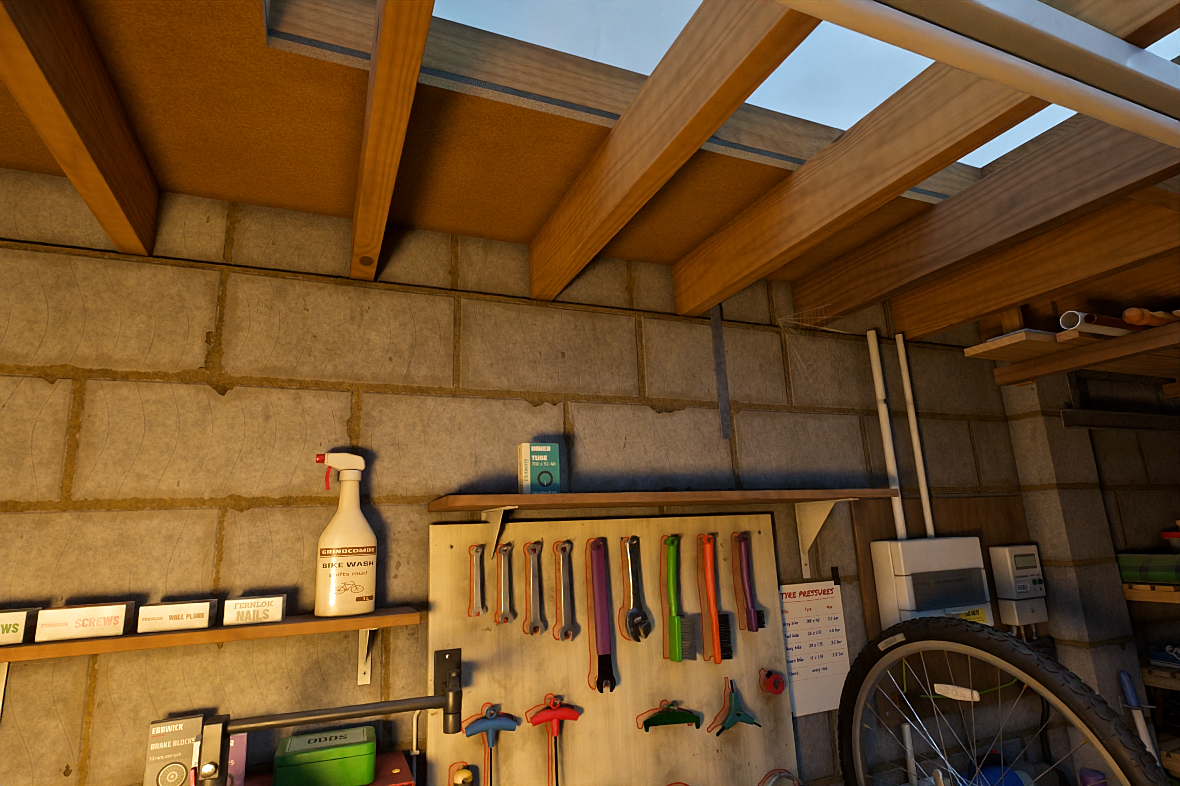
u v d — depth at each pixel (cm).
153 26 82.7
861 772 134.4
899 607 155.1
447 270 140.1
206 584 107.2
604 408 144.5
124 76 91.2
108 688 99.1
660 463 147.1
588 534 132.0
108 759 97.3
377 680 114.1
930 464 182.0
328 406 121.2
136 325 111.6
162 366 111.8
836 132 130.3
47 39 71.4
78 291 109.3
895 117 101.0
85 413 105.9
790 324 176.8
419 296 133.2
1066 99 69.1
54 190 113.9
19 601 97.3
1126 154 105.1
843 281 161.7
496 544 124.0
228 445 113.1
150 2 79.1
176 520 107.5
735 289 143.7
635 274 159.8
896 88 119.7
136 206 106.8
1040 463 190.3
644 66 369.3
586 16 360.3
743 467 156.1
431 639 115.5
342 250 131.9
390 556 119.6
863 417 175.7
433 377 130.5
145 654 101.9
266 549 111.8
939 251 136.6
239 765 93.3
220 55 88.1
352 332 126.1
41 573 99.0
